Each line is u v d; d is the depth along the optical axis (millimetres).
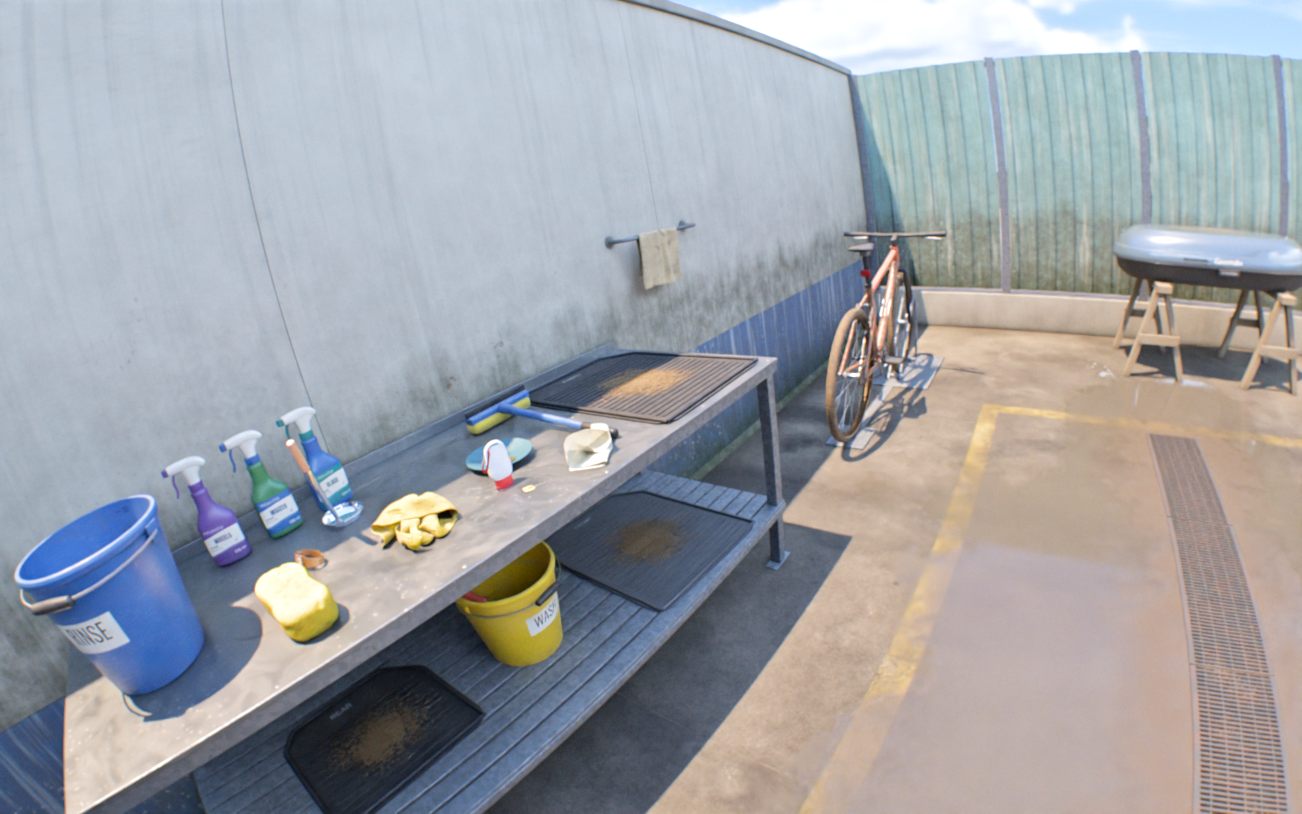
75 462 803
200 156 944
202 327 1015
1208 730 754
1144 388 2438
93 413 833
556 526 1023
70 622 504
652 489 2064
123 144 801
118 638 553
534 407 1598
